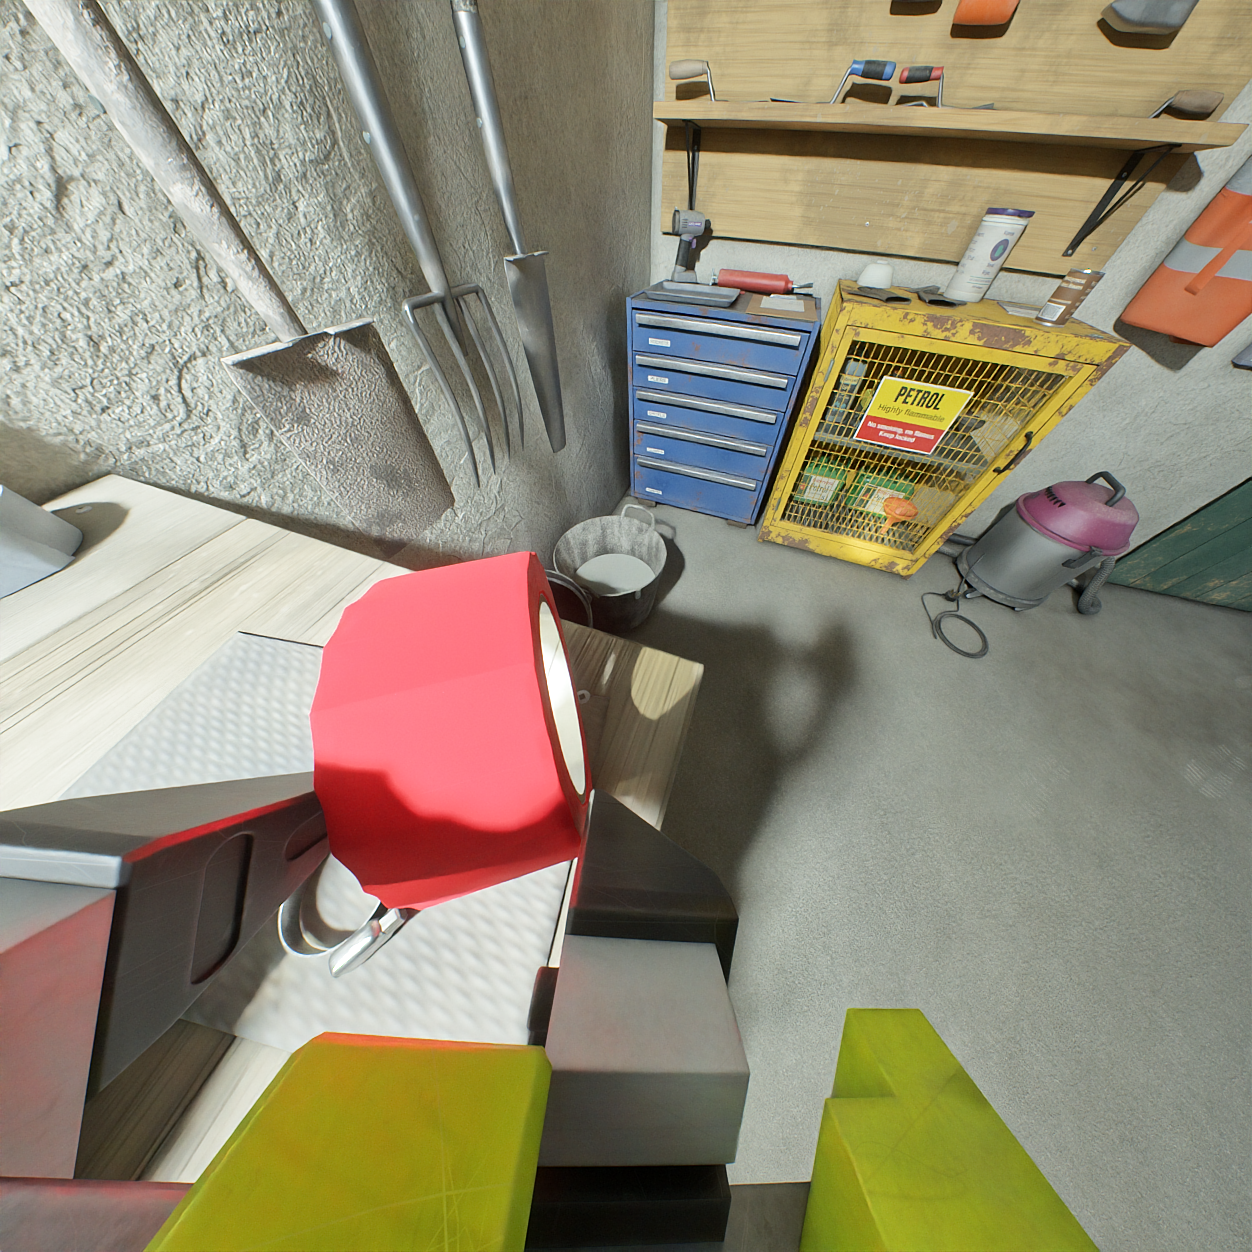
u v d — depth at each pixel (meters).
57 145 0.246
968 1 0.699
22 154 0.235
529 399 0.879
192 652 0.196
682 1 0.843
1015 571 1.265
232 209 0.335
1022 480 1.454
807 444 1.210
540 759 0.076
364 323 0.401
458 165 0.534
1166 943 0.763
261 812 0.056
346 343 0.396
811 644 1.274
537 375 0.748
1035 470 1.409
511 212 0.565
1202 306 0.861
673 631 1.288
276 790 0.064
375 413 0.449
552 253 0.797
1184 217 0.853
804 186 1.021
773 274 1.177
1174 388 1.091
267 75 0.329
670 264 1.299
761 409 1.203
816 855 0.864
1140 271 0.942
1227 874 0.851
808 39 0.829
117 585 0.226
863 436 1.130
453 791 0.072
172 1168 0.092
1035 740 1.068
